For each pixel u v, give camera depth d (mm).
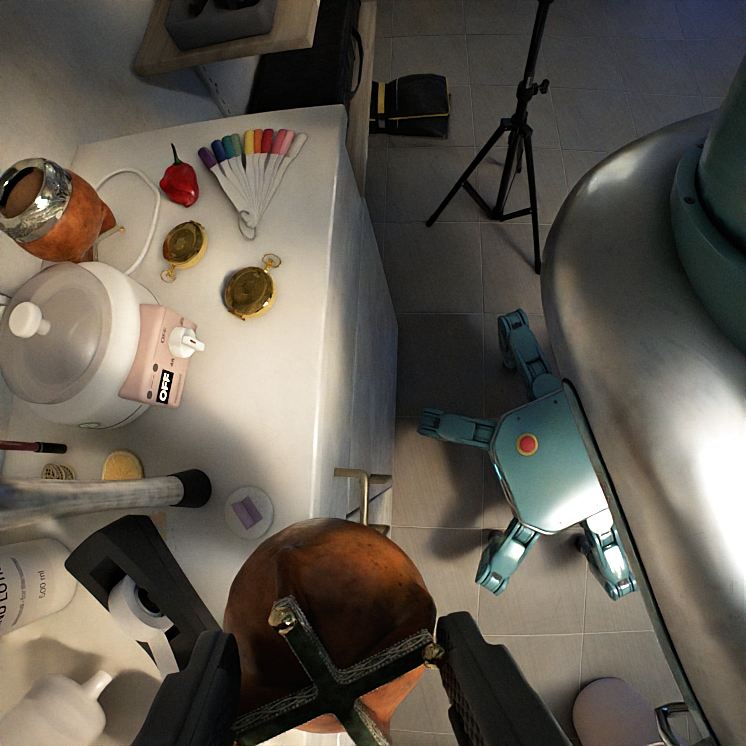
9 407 405
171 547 343
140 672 321
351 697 113
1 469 392
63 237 338
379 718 134
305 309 376
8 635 341
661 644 214
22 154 405
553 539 1082
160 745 77
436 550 1114
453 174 1352
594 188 229
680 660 198
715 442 182
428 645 115
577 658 998
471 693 95
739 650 166
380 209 1353
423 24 1533
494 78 1429
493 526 1110
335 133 415
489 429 933
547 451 884
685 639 187
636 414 199
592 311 215
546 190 1303
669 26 1407
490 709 88
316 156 411
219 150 409
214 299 389
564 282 230
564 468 871
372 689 114
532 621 1038
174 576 318
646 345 199
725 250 169
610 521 849
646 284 202
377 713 133
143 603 289
